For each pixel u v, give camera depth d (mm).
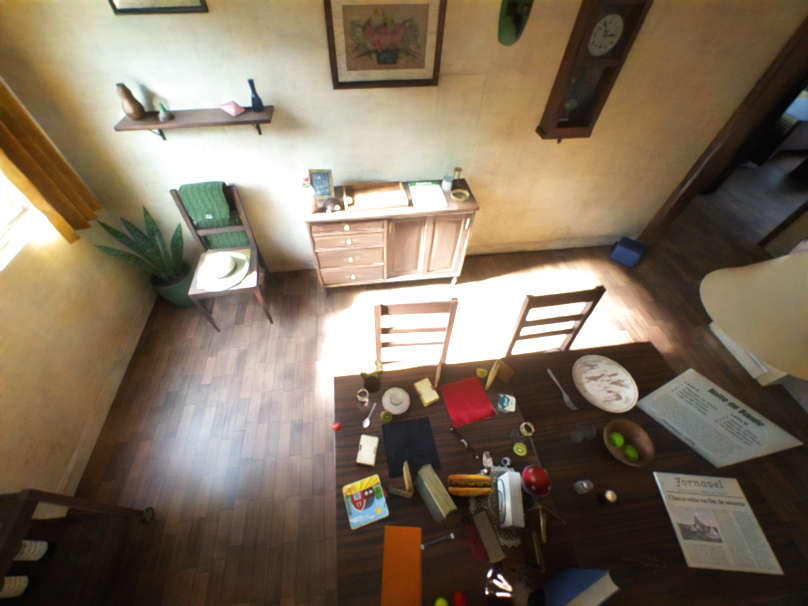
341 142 2032
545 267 2875
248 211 2333
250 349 2326
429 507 1045
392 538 1024
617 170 2444
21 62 1532
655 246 3067
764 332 405
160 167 2011
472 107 1963
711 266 2901
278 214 2384
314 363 2260
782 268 406
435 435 1228
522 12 1629
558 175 2417
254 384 2158
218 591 1501
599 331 2446
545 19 1663
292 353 2309
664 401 1198
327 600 1485
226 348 2330
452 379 1374
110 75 1620
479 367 1411
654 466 1162
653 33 1766
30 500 1090
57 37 1481
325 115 1898
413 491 1010
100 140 1847
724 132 2245
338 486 1118
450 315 1496
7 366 1486
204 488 1769
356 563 986
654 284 2755
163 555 1582
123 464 1840
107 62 1578
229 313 2529
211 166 2047
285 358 2283
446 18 1613
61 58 1542
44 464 1611
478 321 2497
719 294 455
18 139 1535
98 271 2071
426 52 1706
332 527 1664
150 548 1599
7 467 1444
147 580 1521
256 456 1876
